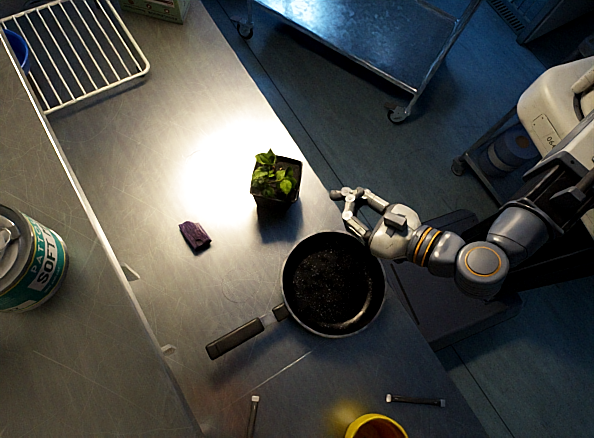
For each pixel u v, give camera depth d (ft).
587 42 3.714
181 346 2.226
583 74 2.302
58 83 2.674
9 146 1.124
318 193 2.634
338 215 2.599
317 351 2.304
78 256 1.047
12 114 1.156
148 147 2.599
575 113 2.258
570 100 2.286
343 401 2.232
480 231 4.424
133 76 2.643
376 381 2.288
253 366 2.236
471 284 1.615
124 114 2.656
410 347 2.374
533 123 2.434
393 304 2.448
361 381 2.278
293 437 2.143
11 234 0.867
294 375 2.246
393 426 1.983
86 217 1.084
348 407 2.225
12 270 0.850
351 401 2.237
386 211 1.928
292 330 2.326
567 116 2.251
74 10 2.883
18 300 0.908
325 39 5.780
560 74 2.343
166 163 2.577
